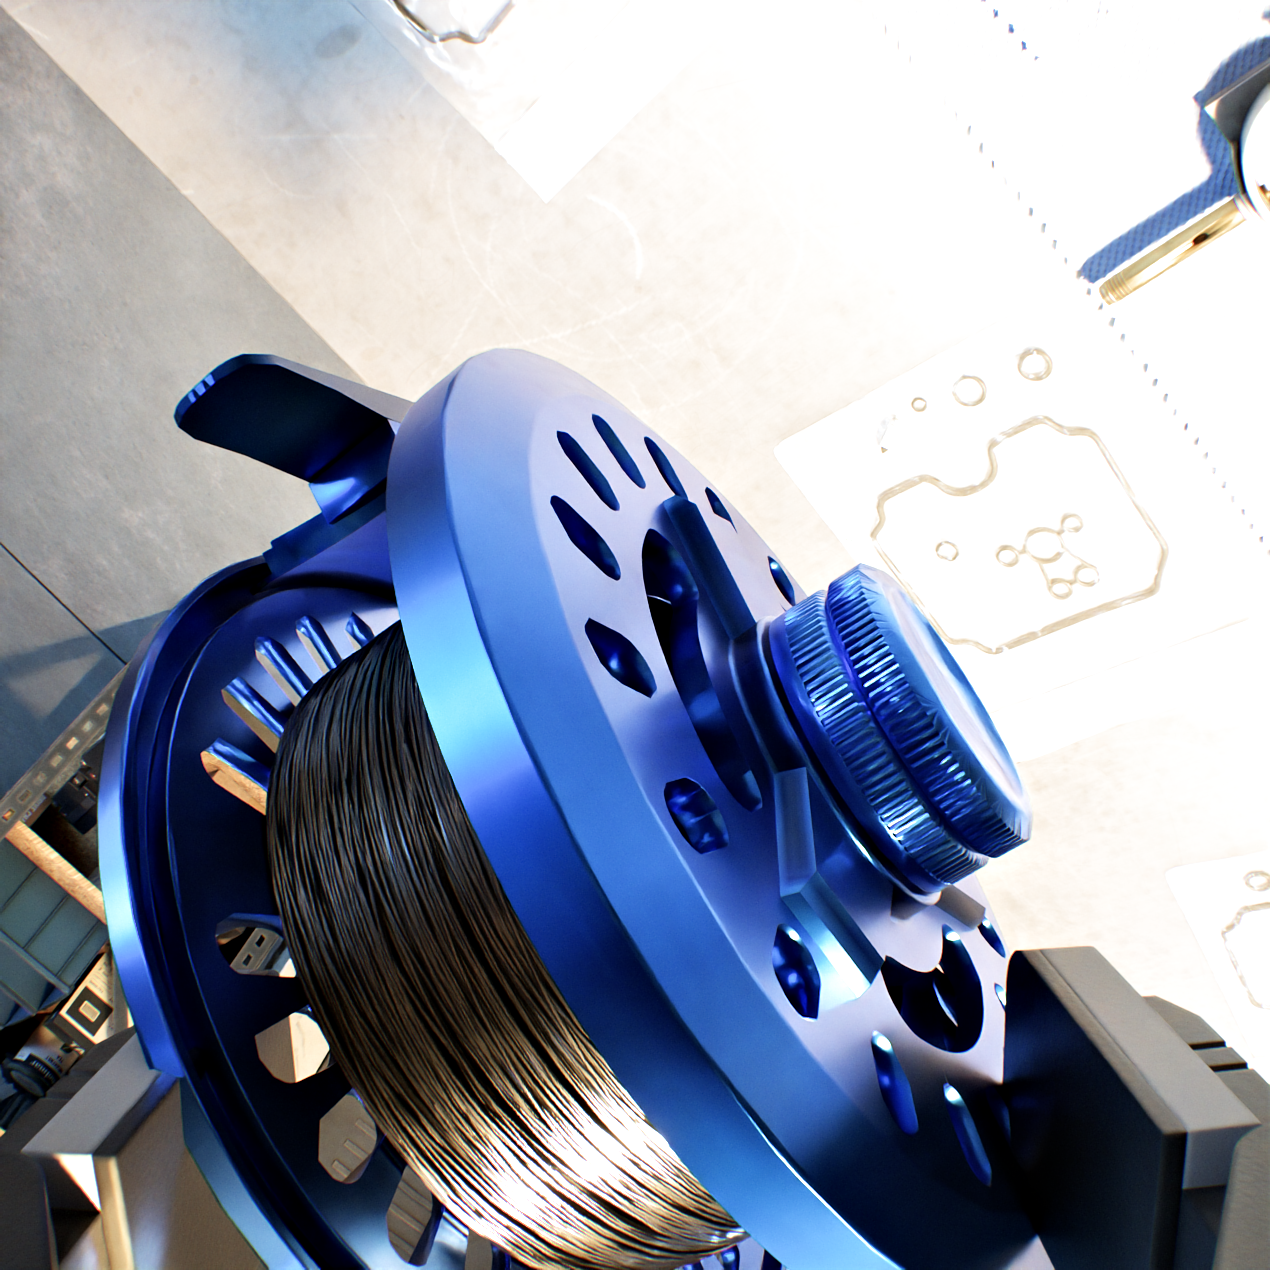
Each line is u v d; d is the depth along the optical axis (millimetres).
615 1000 73
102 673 2217
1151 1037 85
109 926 90
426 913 95
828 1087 78
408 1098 96
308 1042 1789
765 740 105
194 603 121
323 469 130
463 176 335
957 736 101
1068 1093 91
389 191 346
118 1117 78
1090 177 276
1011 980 107
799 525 370
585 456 110
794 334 331
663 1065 72
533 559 87
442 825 95
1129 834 399
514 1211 97
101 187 1519
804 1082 77
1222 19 243
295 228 365
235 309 1571
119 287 1616
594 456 112
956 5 263
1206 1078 78
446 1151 96
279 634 125
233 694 117
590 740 79
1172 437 310
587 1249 100
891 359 326
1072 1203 89
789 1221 75
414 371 384
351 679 113
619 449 122
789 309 327
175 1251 81
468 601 80
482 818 76
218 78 340
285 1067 109
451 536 83
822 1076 78
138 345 1671
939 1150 88
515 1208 98
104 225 1557
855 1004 90
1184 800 382
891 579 118
